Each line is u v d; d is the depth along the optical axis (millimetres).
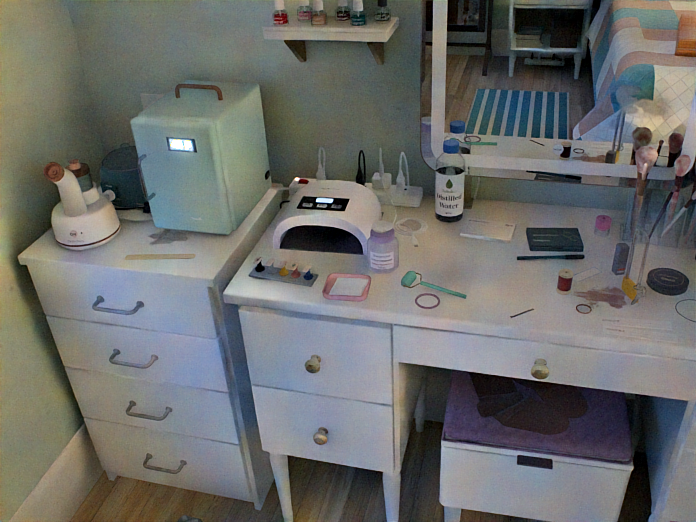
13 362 1553
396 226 1493
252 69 1576
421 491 1822
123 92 1696
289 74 1560
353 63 1508
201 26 1550
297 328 1324
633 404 1816
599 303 1239
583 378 1216
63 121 1637
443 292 1290
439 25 1352
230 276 1457
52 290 1503
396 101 1531
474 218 1497
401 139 1578
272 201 1640
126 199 1613
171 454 1724
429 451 1933
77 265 1440
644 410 1582
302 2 1406
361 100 1550
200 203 1443
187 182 1422
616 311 1217
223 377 1516
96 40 1636
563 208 1529
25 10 1476
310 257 1412
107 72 1677
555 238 1401
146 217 1588
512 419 1411
